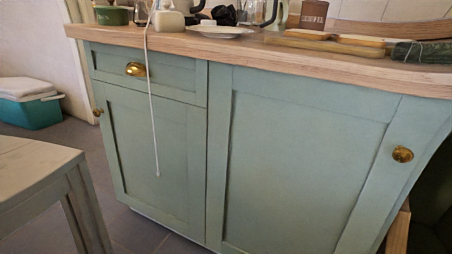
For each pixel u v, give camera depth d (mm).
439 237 1020
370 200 541
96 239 444
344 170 550
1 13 1905
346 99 479
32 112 1792
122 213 1184
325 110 515
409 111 436
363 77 414
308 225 662
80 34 707
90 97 1882
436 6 791
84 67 1770
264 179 668
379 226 556
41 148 378
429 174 972
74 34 719
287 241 724
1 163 344
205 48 534
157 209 985
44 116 1872
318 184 596
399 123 451
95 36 680
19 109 1766
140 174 944
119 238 1055
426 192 1005
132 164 942
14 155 360
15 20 1881
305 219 659
